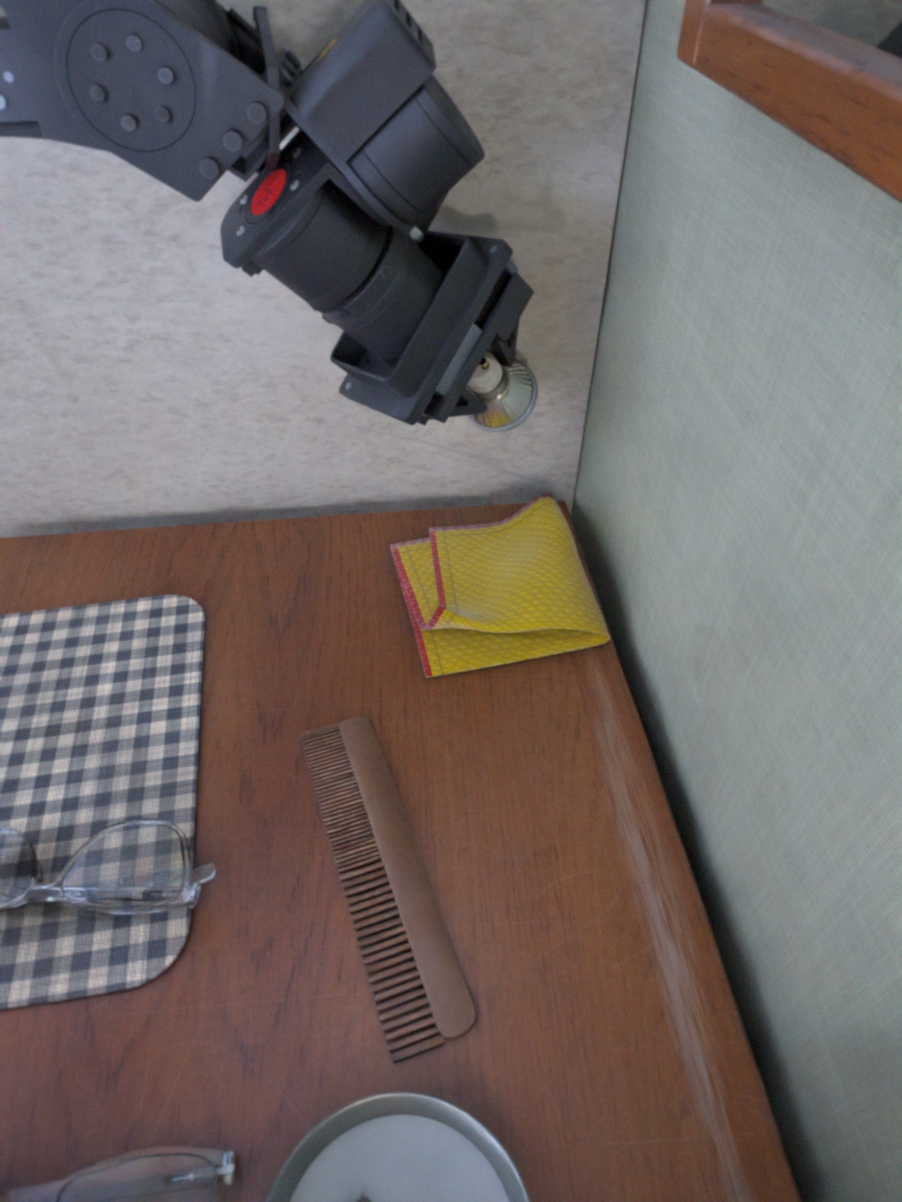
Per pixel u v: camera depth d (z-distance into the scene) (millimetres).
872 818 253
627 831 391
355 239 345
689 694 406
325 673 463
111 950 344
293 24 375
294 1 369
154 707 441
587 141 429
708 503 365
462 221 453
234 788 407
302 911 361
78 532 553
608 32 392
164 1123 300
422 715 442
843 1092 280
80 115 294
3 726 430
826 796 280
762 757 328
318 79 295
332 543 546
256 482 570
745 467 325
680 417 390
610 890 370
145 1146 294
